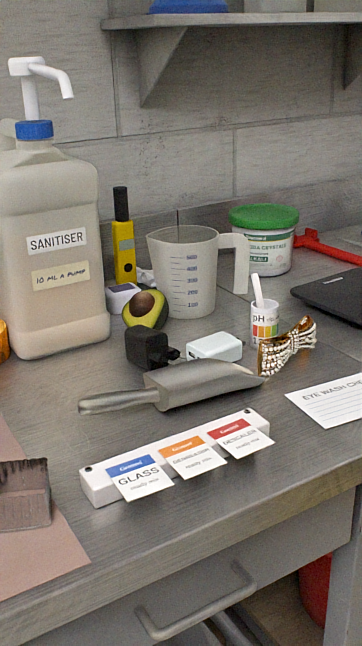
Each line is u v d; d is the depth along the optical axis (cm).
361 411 66.7
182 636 118.3
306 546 69.5
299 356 79.0
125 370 77.1
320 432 63.9
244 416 63.0
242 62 106.9
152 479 54.3
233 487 56.5
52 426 66.4
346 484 60.5
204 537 52.5
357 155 127.7
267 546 65.8
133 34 95.6
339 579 79.8
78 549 50.0
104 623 57.3
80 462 60.6
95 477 55.0
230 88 107.5
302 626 124.0
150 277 102.9
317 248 116.0
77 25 91.0
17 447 62.9
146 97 97.7
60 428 66.0
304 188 121.0
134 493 52.7
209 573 62.5
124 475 54.9
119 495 55.2
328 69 116.6
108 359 79.9
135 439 63.8
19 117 91.4
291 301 95.3
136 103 99.8
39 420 67.5
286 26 108.8
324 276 104.6
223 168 112.4
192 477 58.0
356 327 86.2
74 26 90.8
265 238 101.6
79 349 82.8
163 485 53.5
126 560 49.0
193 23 81.7
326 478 58.4
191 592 62.1
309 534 69.0
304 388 71.9
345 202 127.8
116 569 48.6
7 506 50.9
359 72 115.6
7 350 80.7
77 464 60.3
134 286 94.2
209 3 84.7
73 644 56.2
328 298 91.2
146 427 65.7
